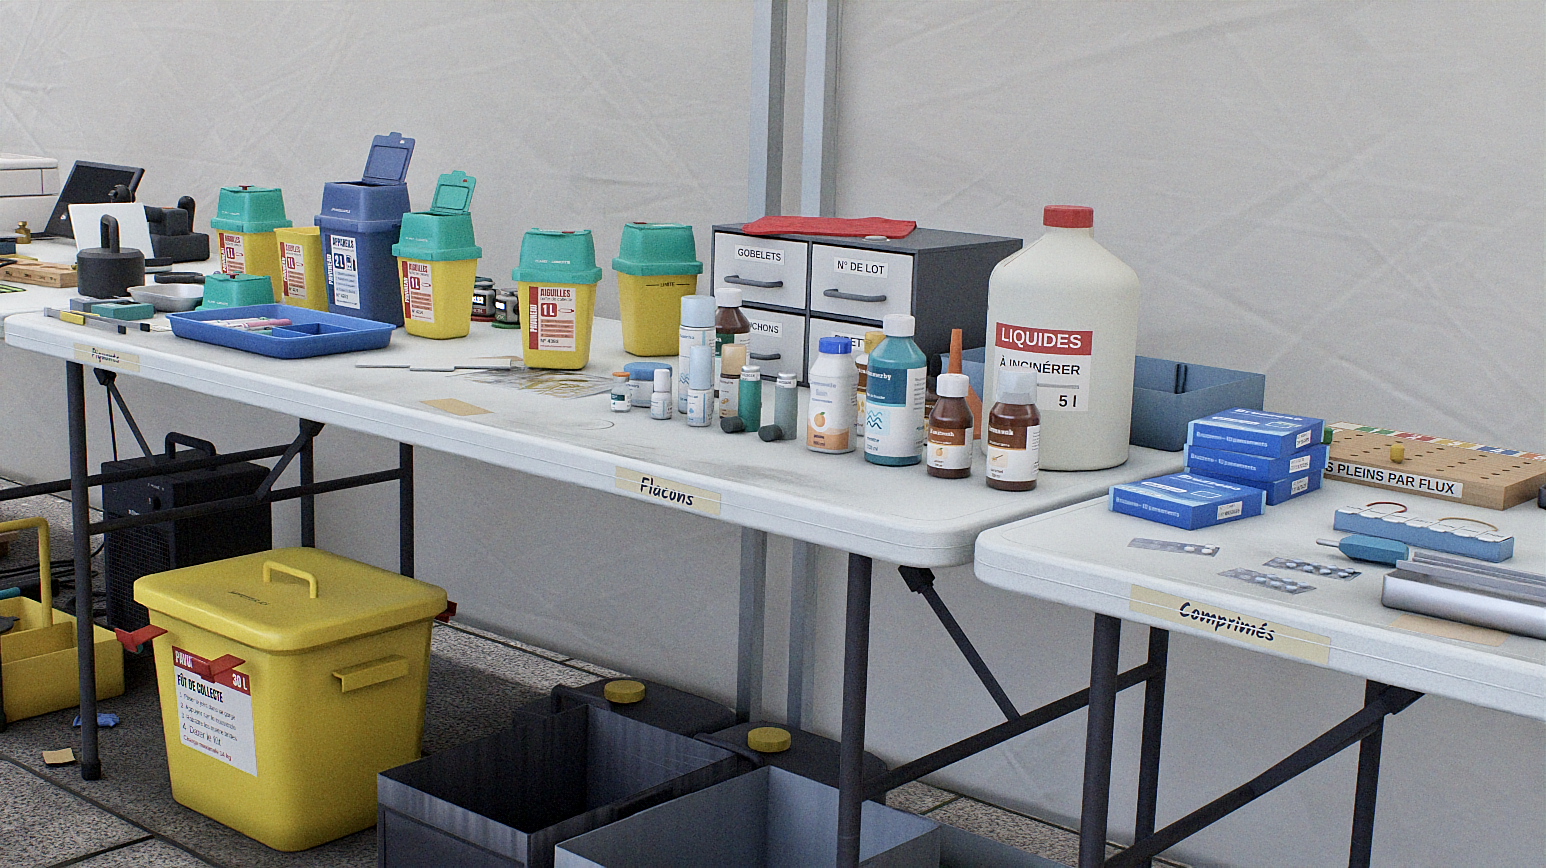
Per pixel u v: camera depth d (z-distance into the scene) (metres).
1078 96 2.764
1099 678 1.876
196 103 4.176
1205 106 2.640
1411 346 2.500
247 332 2.794
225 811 2.998
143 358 2.814
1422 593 1.683
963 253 2.606
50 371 4.699
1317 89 2.535
